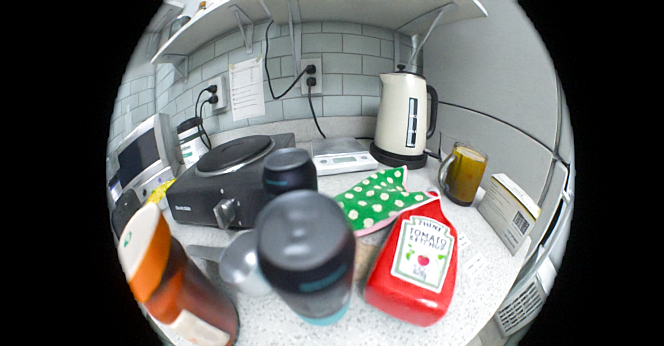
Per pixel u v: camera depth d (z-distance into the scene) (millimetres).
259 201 165
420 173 329
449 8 149
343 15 328
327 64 447
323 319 73
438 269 86
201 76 335
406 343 68
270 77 428
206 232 161
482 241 140
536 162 91
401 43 436
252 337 66
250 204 164
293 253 55
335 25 382
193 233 150
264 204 168
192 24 116
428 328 75
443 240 112
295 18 313
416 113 301
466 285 98
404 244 116
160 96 257
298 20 331
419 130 318
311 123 513
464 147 234
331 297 57
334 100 510
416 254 104
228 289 102
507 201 126
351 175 323
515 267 72
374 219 185
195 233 152
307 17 326
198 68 312
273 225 66
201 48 275
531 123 93
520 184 143
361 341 78
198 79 335
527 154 118
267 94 453
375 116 554
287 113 499
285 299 55
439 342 57
